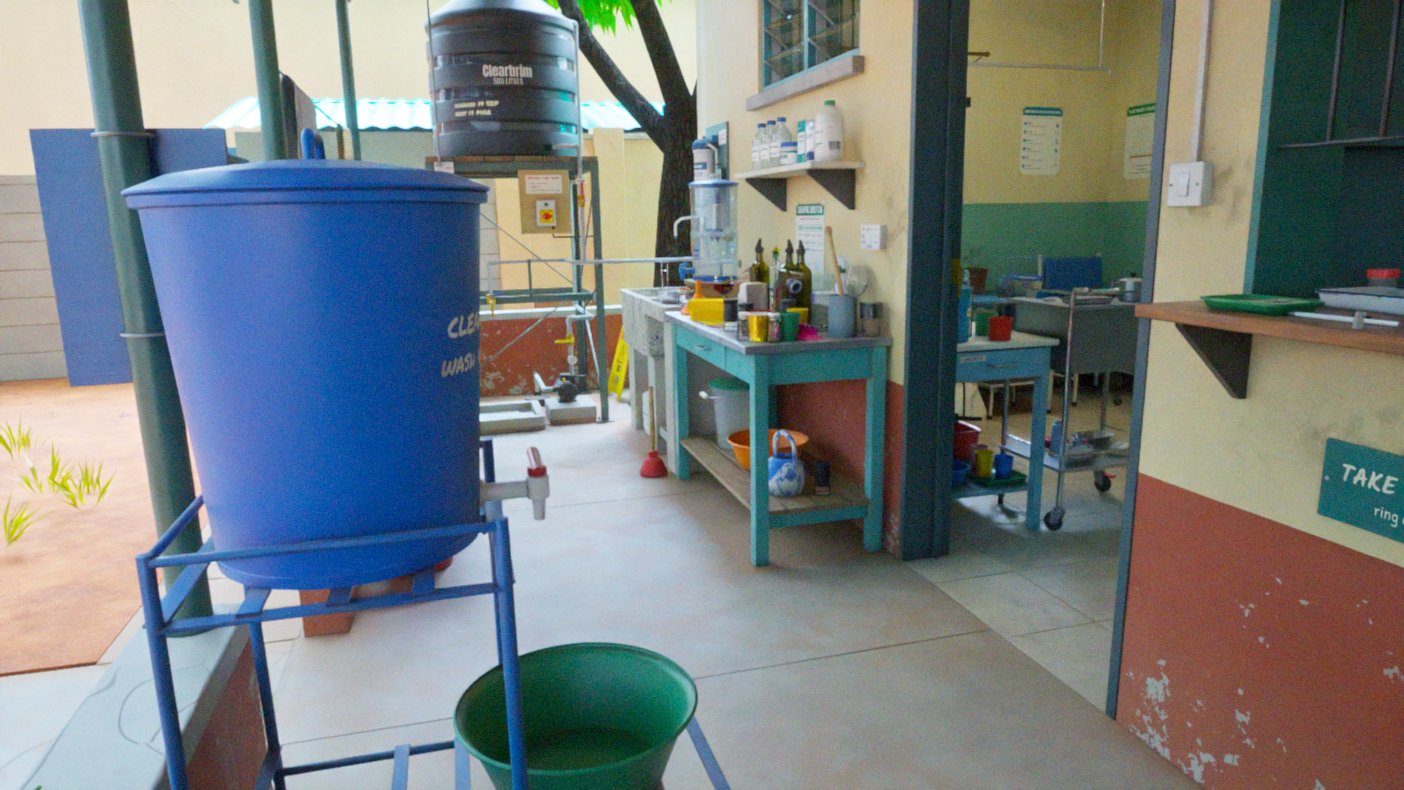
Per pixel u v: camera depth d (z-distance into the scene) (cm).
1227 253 169.1
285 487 94.7
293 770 131.7
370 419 95.5
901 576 296.0
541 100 491.8
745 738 205.8
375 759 134.8
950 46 275.5
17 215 691.0
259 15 229.0
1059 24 549.7
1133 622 201.3
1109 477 400.2
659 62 672.3
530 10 480.5
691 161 713.8
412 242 94.6
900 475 306.3
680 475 407.8
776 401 414.0
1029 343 316.8
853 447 342.0
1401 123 204.7
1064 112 562.7
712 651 247.5
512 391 614.0
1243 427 168.6
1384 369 141.3
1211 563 178.4
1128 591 202.2
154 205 87.9
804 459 366.5
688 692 129.4
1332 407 150.5
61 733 109.4
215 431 94.7
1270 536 164.5
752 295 321.7
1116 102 568.2
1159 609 193.2
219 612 141.7
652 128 724.5
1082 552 313.3
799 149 339.5
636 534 340.2
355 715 218.0
